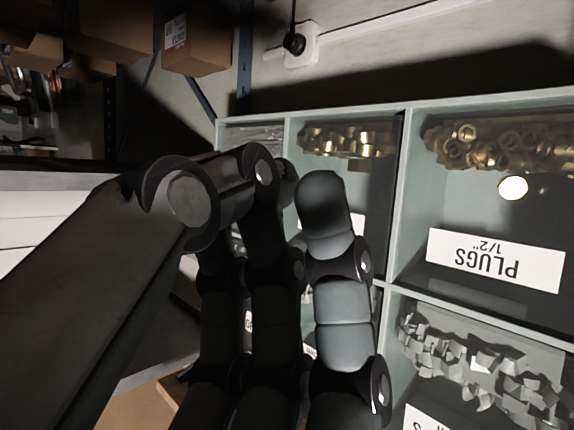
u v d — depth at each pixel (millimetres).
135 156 1289
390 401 73
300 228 475
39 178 490
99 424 667
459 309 327
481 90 433
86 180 534
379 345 394
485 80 429
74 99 1720
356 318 72
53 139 2278
